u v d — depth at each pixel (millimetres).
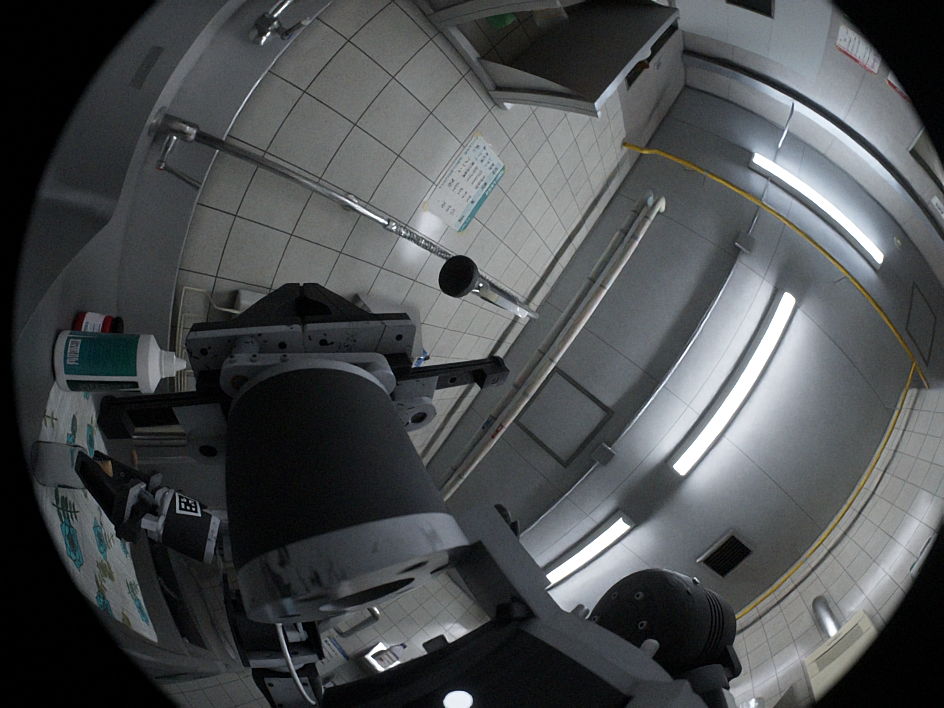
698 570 1066
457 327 1270
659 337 1416
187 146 206
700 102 1249
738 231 1191
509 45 515
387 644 1069
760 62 584
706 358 1272
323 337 84
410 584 52
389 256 778
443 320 1164
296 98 325
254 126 302
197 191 275
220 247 395
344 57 322
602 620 131
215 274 414
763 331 1085
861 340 693
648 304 1460
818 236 877
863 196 567
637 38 386
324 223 567
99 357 84
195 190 271
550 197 1152
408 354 110
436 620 1436
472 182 813
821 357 879
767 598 682
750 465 1056
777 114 846
